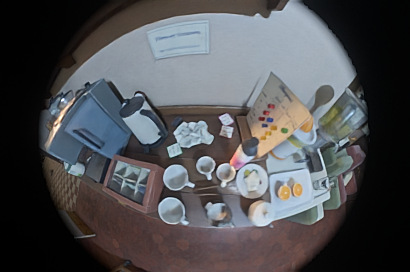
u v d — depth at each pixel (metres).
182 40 0.249
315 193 0.299
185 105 0.518
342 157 0.317
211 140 0.457
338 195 0.355
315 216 0.356
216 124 0.514
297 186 0.314
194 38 0.243
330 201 0.408
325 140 0.299
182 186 0.335
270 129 0.317
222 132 0.476
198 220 0.289
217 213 0.298
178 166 0.355
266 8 0.120
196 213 0.303
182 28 0.212
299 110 0.191
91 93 0.224
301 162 0.395
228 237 0.783
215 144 0.453
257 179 0.334
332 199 0.394
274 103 0.289
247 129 0.462
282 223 0.764
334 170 0.353
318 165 0.346
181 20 0.189
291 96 0.212
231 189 0.345
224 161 0.408
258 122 0.393
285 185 0.328
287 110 0.234
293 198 0.316
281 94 0.251
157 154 0.438
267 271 0.399
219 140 0.463
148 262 0.546
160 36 0.228
